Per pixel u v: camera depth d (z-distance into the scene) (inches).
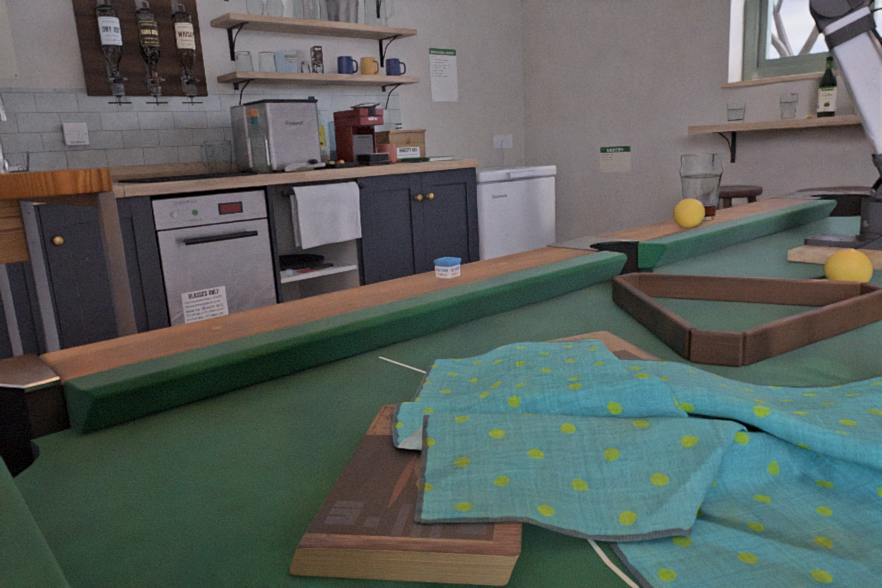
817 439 13.92
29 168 101.90
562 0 157.86
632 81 147.96
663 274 31.99
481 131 163.90
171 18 111.99
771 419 14.43
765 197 130.86
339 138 125.69
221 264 100.64
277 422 19.82
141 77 110.08
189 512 15.03
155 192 91.47
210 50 117.95
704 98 136.42
